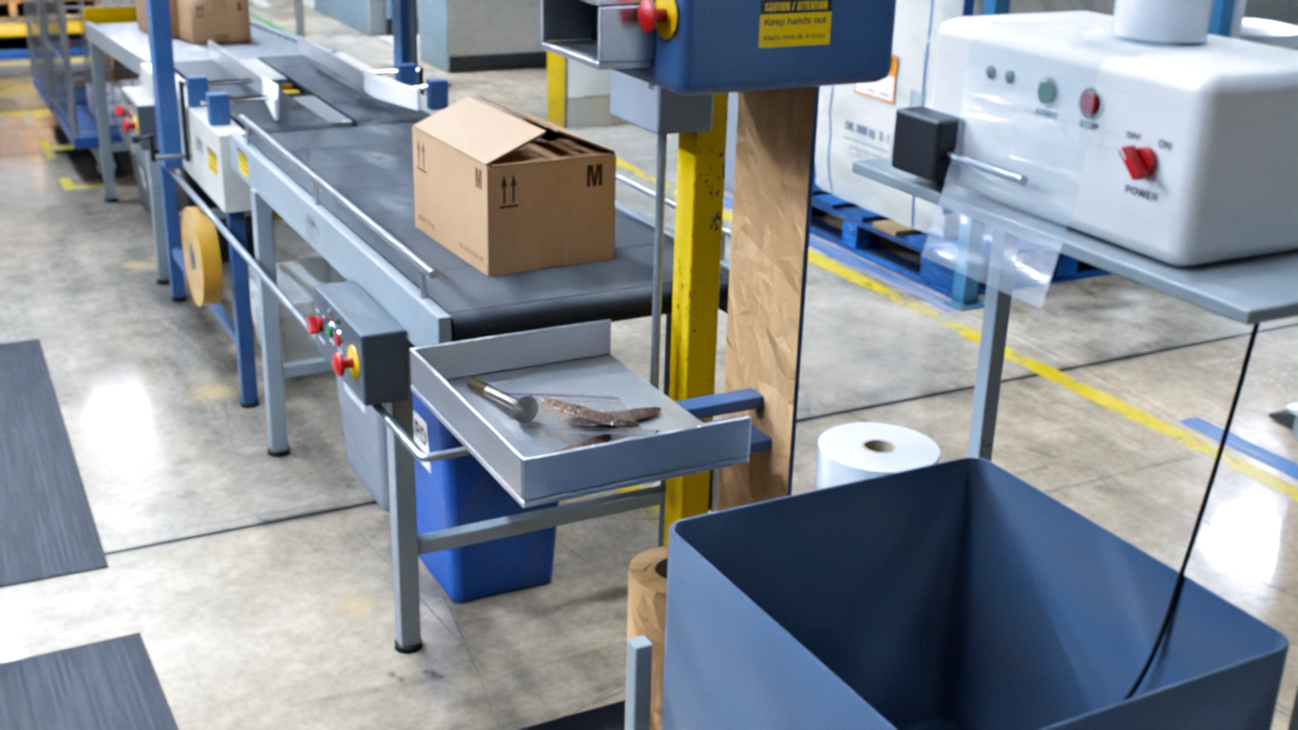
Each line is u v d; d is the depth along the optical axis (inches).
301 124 144.14
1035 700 76.01
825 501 73.25
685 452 77.09
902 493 75.60
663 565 92.05
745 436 78.63
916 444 80.33
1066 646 73.25
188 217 148.24
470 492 112.61
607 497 114.63
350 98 157.12
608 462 74.97
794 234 82.81
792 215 82.71
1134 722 56.72
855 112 209.88
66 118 237.72
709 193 94.15
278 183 123.95
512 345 89.68
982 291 194.94
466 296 95.87
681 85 72.58
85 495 131.89
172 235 179.94
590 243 103.18
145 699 102.59
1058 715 74.55
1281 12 309.79
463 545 108.88
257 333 168.60
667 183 246.51
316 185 114.68
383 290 100.88
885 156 204.73
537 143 103.60
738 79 73.72
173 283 181.99
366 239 107.50
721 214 95.12
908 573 77.81
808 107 79.70
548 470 73.40
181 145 157.59
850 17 75.63
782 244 84.10
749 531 71.55
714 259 96.05
